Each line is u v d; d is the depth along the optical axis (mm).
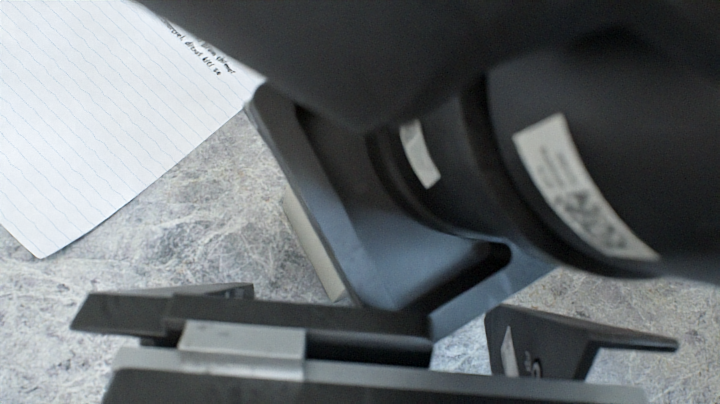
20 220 322
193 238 337
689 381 362
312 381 114
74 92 351
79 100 350
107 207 332
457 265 162
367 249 156
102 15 369
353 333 118
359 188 156
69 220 326
